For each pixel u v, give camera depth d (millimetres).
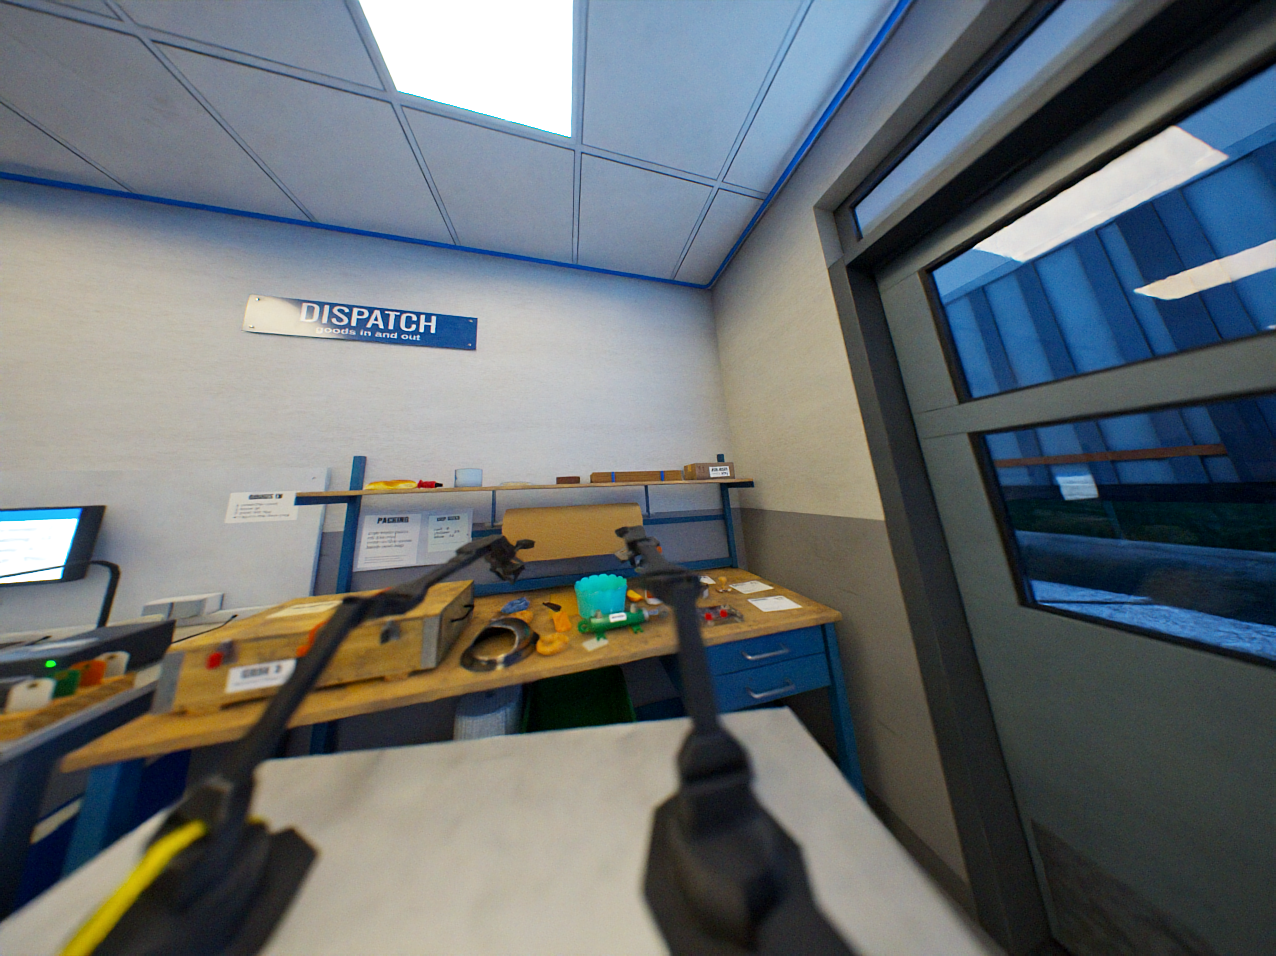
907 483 829
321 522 1090
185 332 1126
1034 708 664
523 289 1522
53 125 936
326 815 424
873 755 900
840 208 1075
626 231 1398
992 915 651
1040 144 628
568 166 1110
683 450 1561
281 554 1037
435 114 947
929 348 843
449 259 1455
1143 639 536
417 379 1301
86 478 954
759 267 1382
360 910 324
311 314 1237
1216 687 476
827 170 1019
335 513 1126
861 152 909
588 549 1109
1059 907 634
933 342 834
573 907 320
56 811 638
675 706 1207
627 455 1475
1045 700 648
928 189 740
